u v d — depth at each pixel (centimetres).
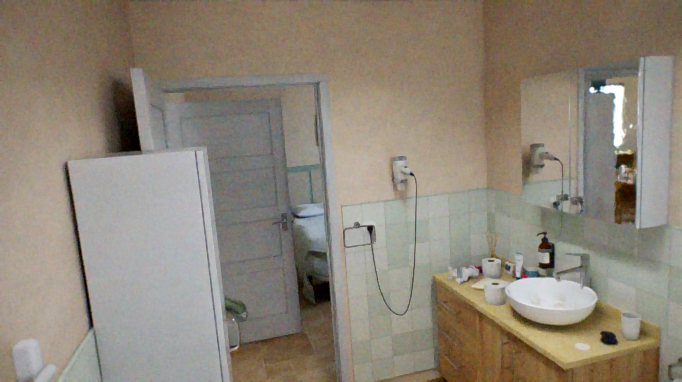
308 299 456.7
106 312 120.7
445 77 285.9
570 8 218.2
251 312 380.5
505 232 287.4
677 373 183.2
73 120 126.9
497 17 273.7
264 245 376.9
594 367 181.4
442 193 294.0
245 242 371.9
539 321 201.7
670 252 180.8
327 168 271.7
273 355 359.1
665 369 188.3
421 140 286.9
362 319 290.2
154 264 122.4
